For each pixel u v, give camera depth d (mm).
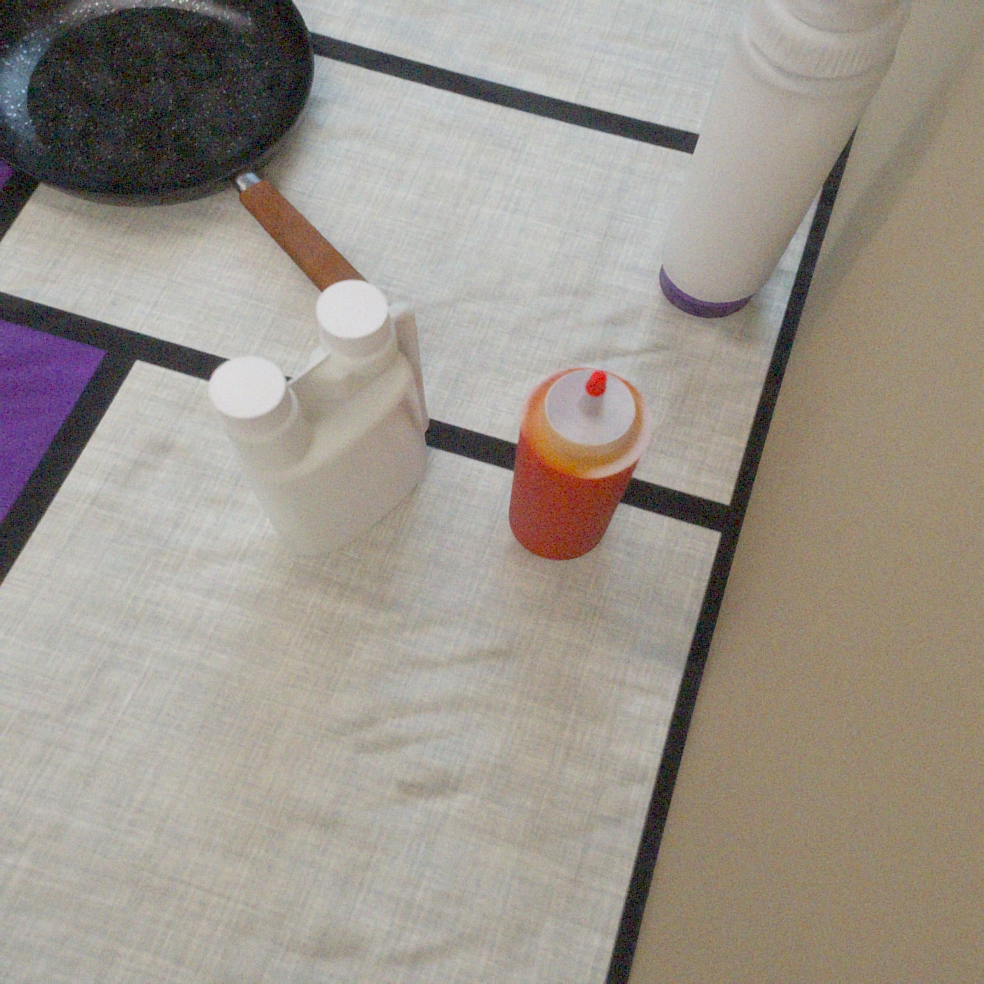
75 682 529
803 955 269
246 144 666
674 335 620
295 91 671
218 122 673
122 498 571
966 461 268
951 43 487
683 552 563
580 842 501
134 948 481
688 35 717
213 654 536
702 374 609
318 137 677
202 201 655
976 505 251
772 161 478
